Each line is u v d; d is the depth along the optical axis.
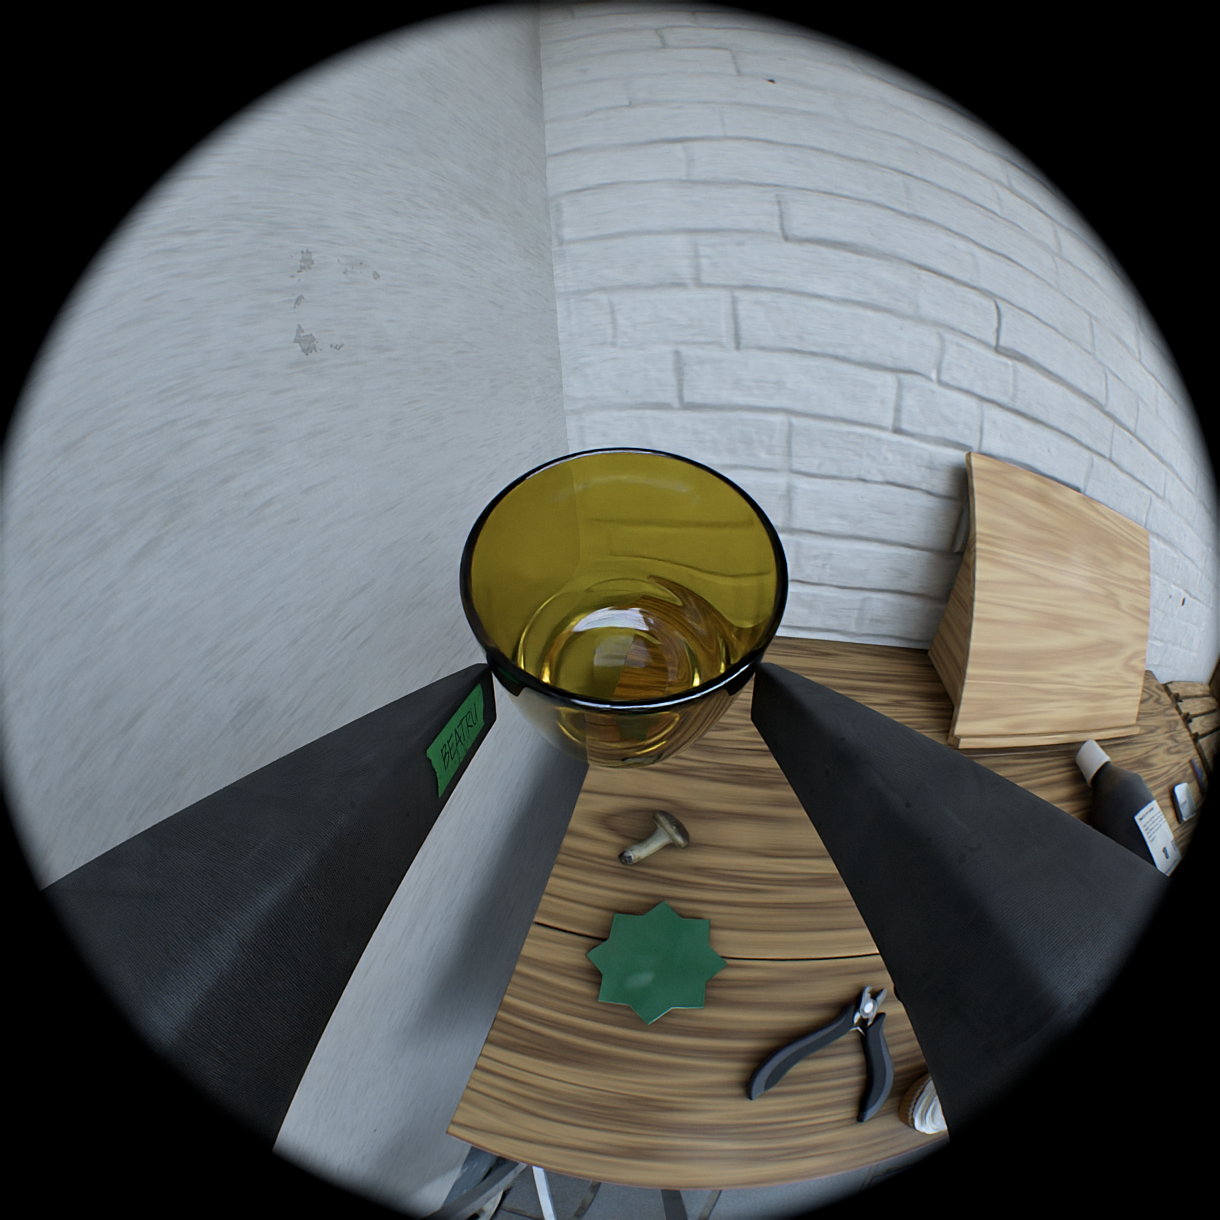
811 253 0.270
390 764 0.054
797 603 0.507
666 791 0.354
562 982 0.211
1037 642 0.289
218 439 0.095
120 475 0.056
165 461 0.074
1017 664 0.300
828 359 0.338
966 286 0.211
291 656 0.149
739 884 0.268
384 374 0.177
